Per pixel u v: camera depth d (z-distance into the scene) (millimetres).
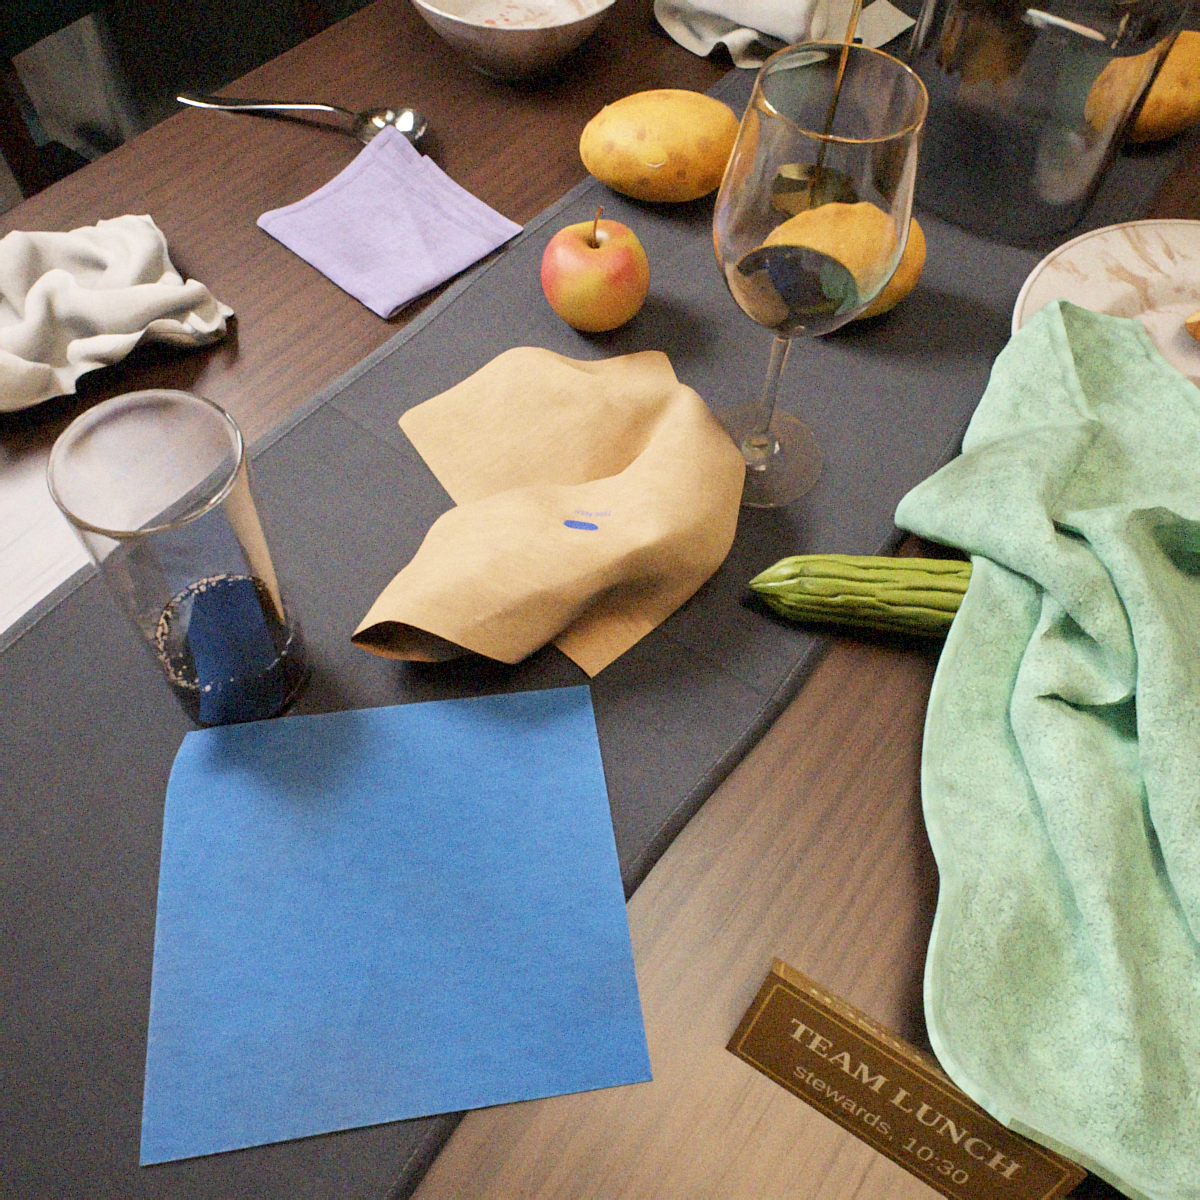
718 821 473
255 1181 386
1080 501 544
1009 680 501
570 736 488
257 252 653
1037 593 498
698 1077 416
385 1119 398
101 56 1396
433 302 637
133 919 434
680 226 689
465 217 676
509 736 487
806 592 507
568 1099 409
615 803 473
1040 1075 419
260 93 740
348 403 590
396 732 484
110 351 562
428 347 616
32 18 986
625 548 485
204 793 463
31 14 983
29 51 1489
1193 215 730
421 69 767
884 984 439
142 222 627
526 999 424
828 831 474
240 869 446
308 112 732
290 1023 415
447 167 709
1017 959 432
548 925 441
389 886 446
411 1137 397
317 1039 412
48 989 418
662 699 502
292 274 645
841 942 447
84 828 453
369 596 524
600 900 448
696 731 494
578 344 626
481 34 701
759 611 532
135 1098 399
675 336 635
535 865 454
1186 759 461
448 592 472
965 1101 376
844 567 507
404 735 484
